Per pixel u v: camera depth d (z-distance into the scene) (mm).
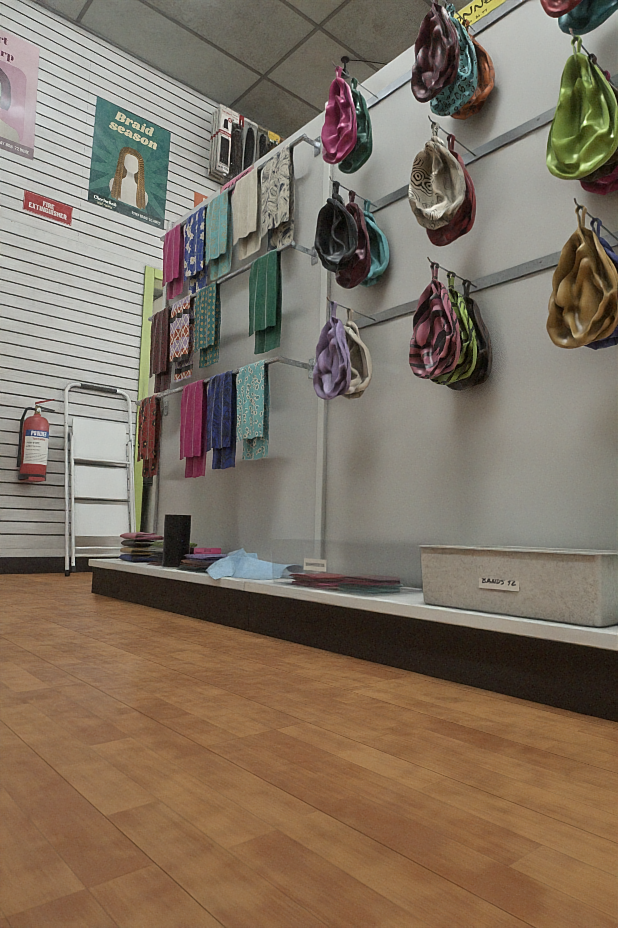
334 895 520
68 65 4062
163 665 1359
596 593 1070
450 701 1129
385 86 2019
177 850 586
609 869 572
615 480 1344
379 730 954
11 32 3836
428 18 1639
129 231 4266
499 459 1568
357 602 1475
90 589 2888
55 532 3801
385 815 669
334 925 481
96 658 1412
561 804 708
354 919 489
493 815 676
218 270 2643
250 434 2142
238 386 2223
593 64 1279
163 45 4269
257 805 685
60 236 3948
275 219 2288
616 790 751
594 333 1225
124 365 4173
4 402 3660
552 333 1284
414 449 1783
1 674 1242
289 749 862
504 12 1677
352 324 1859
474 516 1608
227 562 2045
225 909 497
